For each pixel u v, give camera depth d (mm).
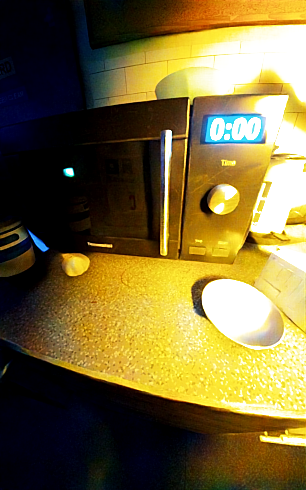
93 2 327
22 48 518
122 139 183
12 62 548
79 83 443
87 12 338
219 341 156
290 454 463
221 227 222
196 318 182
